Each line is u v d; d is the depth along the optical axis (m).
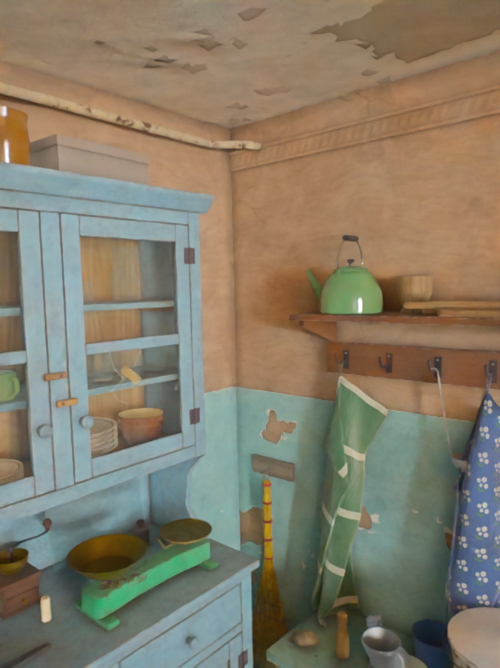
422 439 1.687
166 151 1.887
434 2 1.194
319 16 1.241
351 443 1.780
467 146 1.523
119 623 1.320
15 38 1.319
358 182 1.762
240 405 2.206
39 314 1.252
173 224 1.547
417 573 1.739
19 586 1.378
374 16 1.251
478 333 1.547
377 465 1.803
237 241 2.145
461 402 1.597
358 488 1.793
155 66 1.506
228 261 2.152
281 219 1.987
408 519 1.745
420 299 1.529
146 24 1.260
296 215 1.940
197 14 1.217
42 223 1.248
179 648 1.409
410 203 1.649
